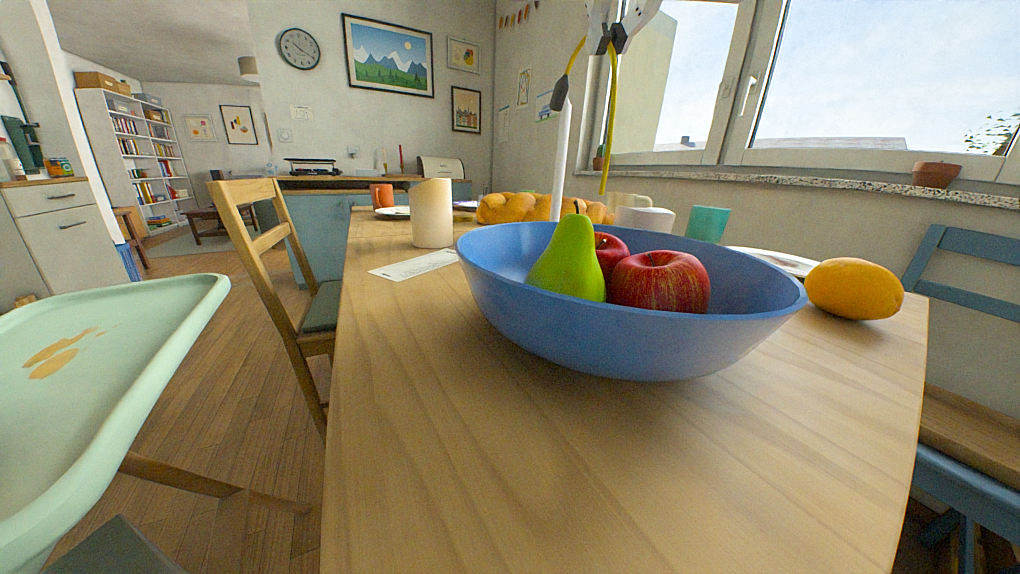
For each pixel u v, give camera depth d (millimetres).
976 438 427
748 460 129
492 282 141
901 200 643
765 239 953
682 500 112
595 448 135
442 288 323
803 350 225
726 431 146
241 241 572
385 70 2074
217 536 418
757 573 86
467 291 318
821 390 177
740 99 1008
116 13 2016
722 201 1059
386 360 193
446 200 479
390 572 86
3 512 91
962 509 366
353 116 2100
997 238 477
